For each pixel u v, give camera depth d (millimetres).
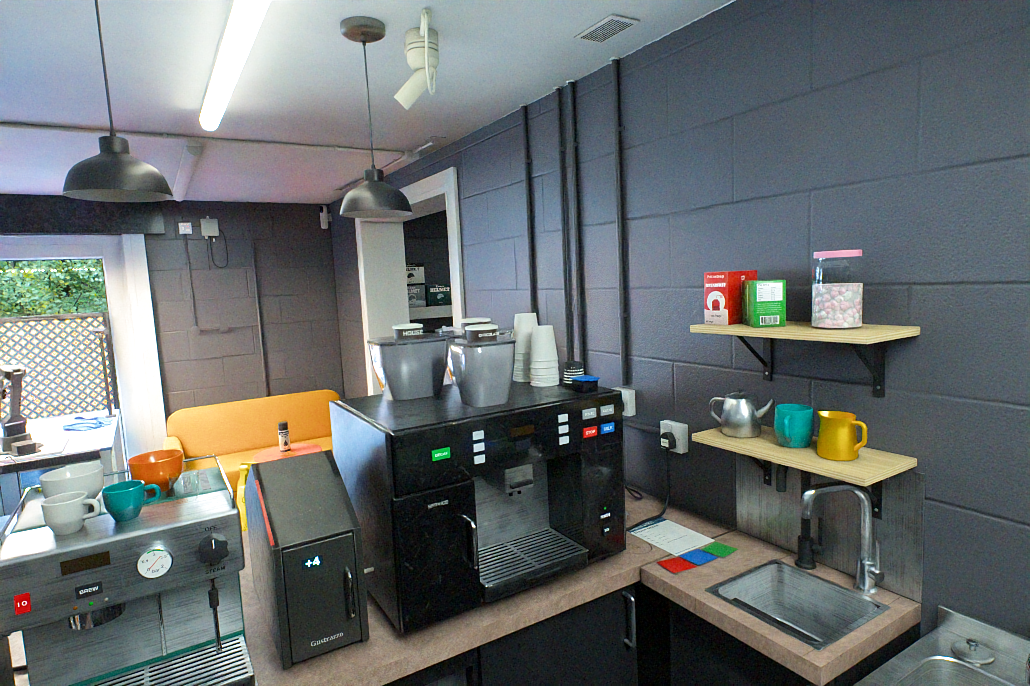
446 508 1256
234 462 4244
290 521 1197
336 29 1607
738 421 1479
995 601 1183
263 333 4791
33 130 2436
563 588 1428
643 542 1649
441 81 2065
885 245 1290
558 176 2256
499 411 1343
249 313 4727
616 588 1485
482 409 1368
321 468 1327
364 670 1162
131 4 1419
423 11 1502
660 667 2007
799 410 1430
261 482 1259
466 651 1290
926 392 1250
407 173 3496
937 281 1212
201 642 1160
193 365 4548
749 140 1546
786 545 1565
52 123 2350
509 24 1627
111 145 1233
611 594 1520
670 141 1772
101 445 3264
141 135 2524
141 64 1789
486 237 2772
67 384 4153
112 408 4275
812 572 1448
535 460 1373
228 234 4612
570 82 2111
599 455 1482
